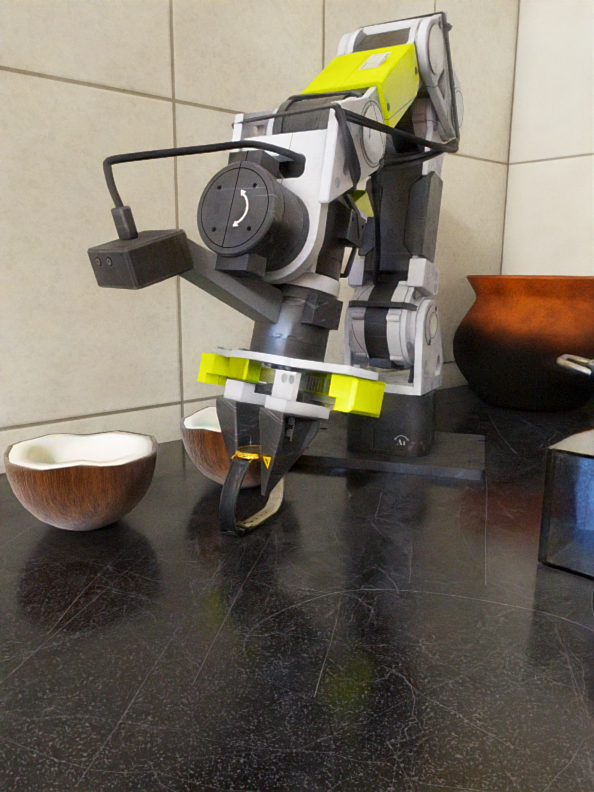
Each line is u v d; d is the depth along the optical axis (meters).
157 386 0.679
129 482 0.438
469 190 0.972
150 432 0.682
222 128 0.681
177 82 0.640
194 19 0.642
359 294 0.607
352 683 0.295
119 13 0.593
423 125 0.586
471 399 0.928
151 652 0.317
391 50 0.511
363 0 0.780
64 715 0.273
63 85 0.571
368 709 0.278
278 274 0.425
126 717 0.272
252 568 0.406
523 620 0.348
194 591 0.377
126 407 0.659
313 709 0.277
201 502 0.519
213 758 0.249
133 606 0.360
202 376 0.515
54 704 0.280
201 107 0.662
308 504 0.516
